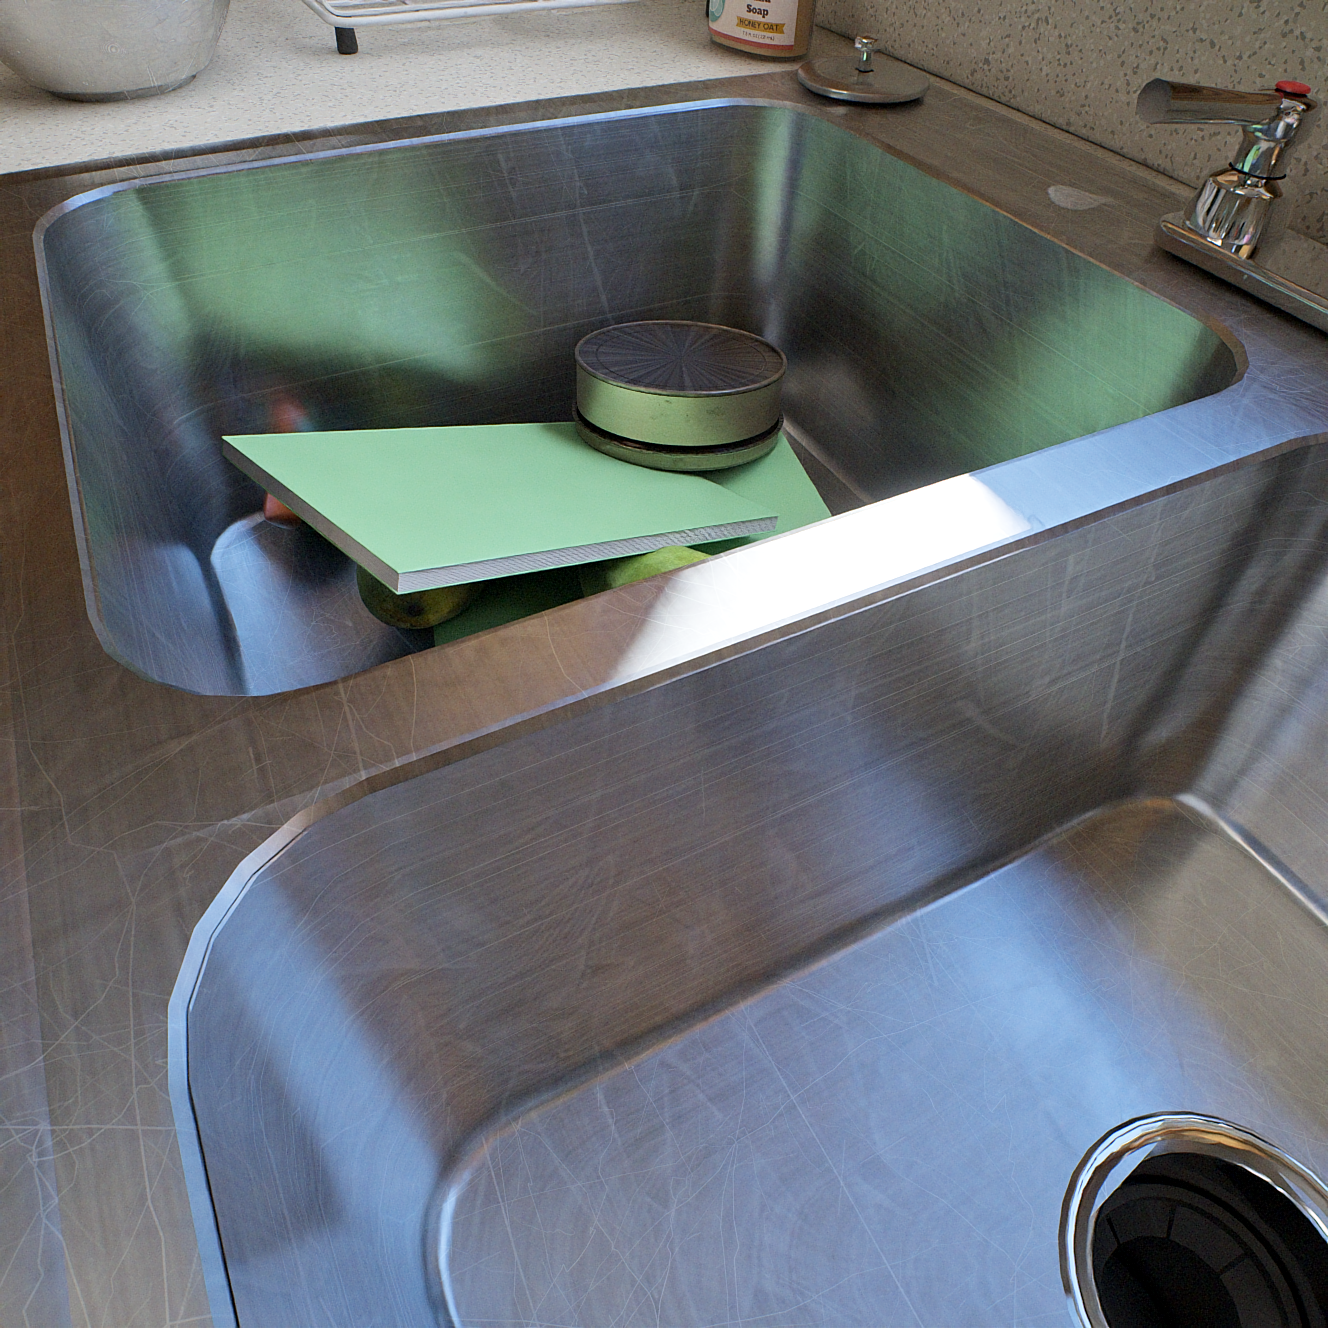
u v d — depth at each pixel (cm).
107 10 47.3
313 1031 22.5
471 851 23.6
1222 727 41.3
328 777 20.6
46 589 24.4
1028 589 28.7
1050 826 42.7
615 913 28.9
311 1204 20.7
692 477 53.7
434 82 56.6
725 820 28.6
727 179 58.4
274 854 19.5
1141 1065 36.0
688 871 29.4
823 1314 30.1
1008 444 49.2
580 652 23.5
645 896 29.1
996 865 41.8
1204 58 45.8
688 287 62.1
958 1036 36.6
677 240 59.6
